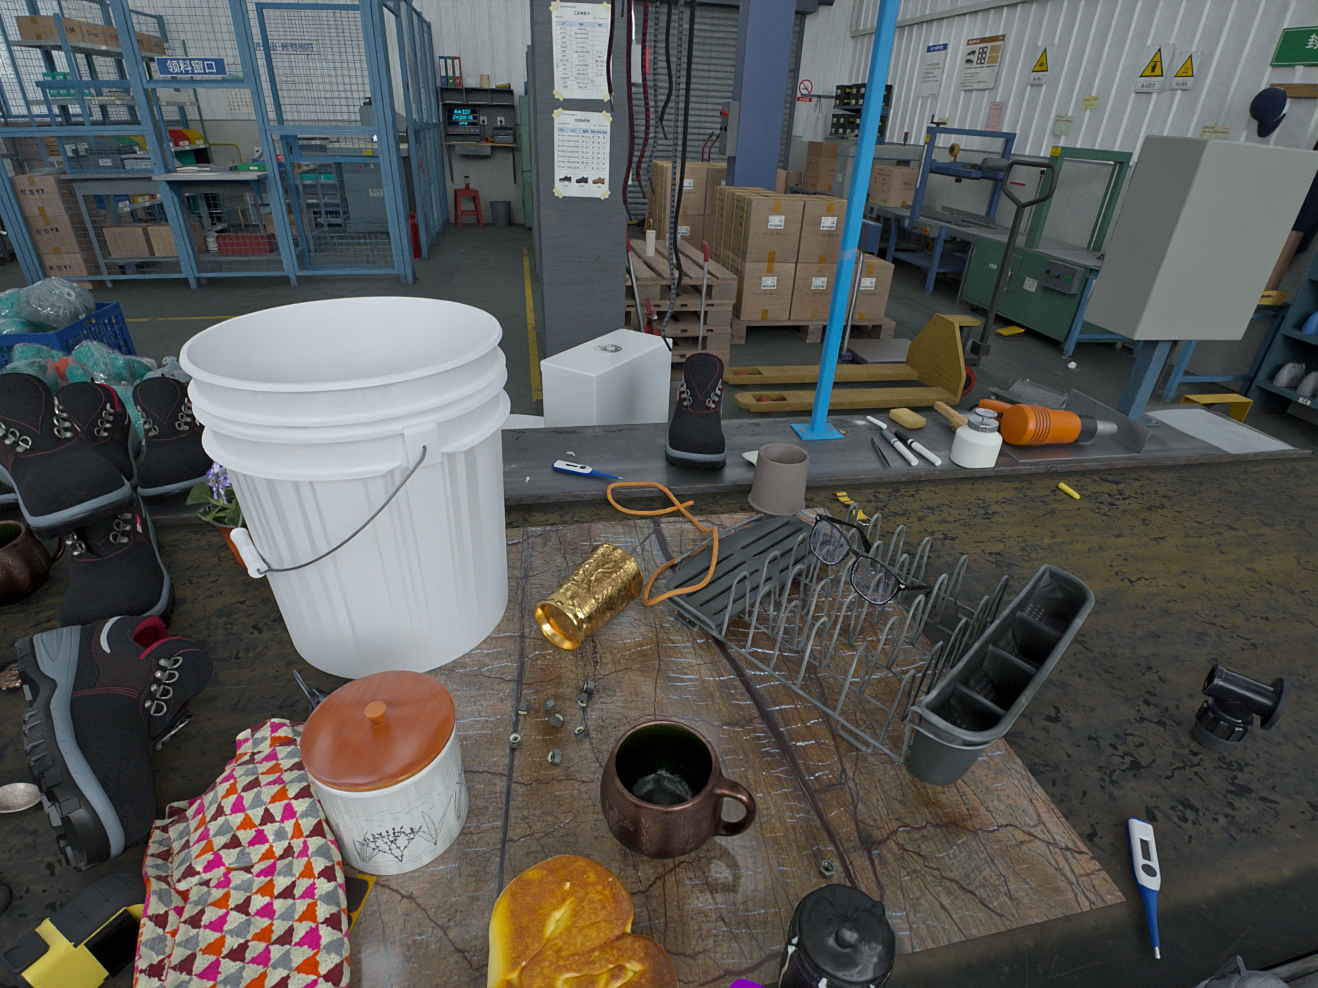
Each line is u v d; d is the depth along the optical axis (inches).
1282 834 23.14
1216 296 50.90
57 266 198.48
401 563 25.55
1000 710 23.80
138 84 176.92
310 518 23.65
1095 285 54.81
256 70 181.24
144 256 206.57
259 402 21.23
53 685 22.47
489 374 25.79
